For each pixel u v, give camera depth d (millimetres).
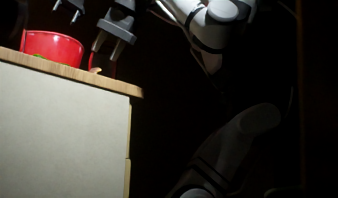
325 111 299
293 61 1876
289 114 1850
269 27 1842
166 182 3278
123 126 1638
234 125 1759
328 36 308
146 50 3391
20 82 1479
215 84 1935
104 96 1621
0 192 1388
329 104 299
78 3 2173
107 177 1572
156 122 3324
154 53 3422
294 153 3253
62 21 3092
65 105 1542
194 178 1710
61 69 1550
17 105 1461
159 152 3292
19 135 1447
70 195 1496
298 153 3232
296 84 3351
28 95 1484
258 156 1799
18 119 1454
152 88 3359
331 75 302
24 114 1467
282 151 3301
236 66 1810
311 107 307
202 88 3592
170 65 3476
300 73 318
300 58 320
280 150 3313
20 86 1476
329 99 299
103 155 1579
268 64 1835
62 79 1553
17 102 1462
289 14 1901
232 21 1534
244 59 1806
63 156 1507
